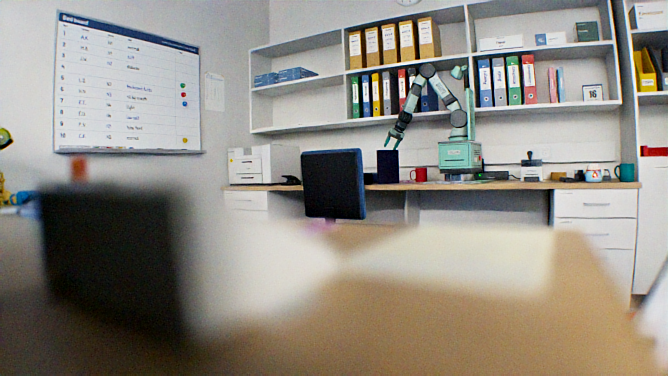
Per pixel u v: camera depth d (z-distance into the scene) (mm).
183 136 2648
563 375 149
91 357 183
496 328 213
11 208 1266
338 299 287
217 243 221
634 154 1789
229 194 2939
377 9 2945
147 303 226
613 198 1632
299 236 296
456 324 225
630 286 1591
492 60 2256
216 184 2949
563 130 2308
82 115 1984
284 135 3483
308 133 3349
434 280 319
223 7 2977
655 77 1684
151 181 221
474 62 2416
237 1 3119
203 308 210
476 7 2334
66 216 284
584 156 2206
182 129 2640
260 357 195
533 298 255
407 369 176
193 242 206
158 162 2480
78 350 190
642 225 1722
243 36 3200
